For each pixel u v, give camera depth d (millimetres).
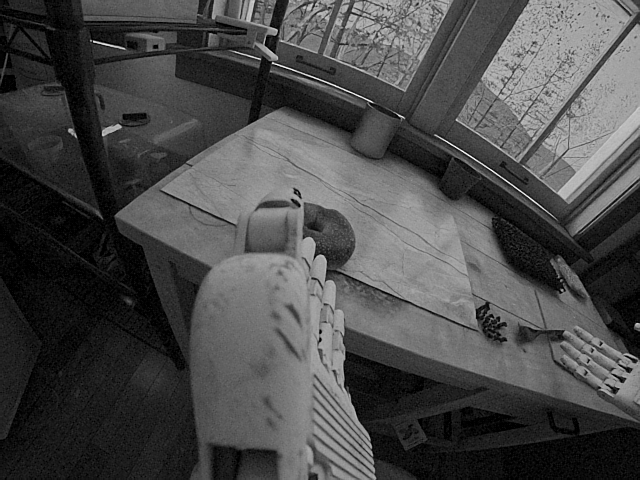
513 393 257
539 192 624
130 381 679
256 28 314
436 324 267
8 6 133
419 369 307
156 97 658
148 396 675
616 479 459
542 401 260
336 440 68
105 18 155
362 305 251
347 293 255
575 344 256
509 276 409
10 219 806
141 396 665
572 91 434
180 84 616
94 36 270
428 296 290
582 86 411
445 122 594
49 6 96
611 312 593
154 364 751
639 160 429
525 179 615
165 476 539
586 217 567
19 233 792
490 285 362
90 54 134
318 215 288
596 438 576
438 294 299
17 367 464
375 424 569
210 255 228
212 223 254
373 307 254
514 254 416
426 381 824
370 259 298
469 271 365
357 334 231
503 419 712
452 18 421
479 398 322
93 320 746
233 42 572
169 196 257
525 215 603
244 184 312
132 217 221
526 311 355
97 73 624
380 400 429
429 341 247
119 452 530
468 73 463
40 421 478
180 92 634
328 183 381
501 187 549
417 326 256
